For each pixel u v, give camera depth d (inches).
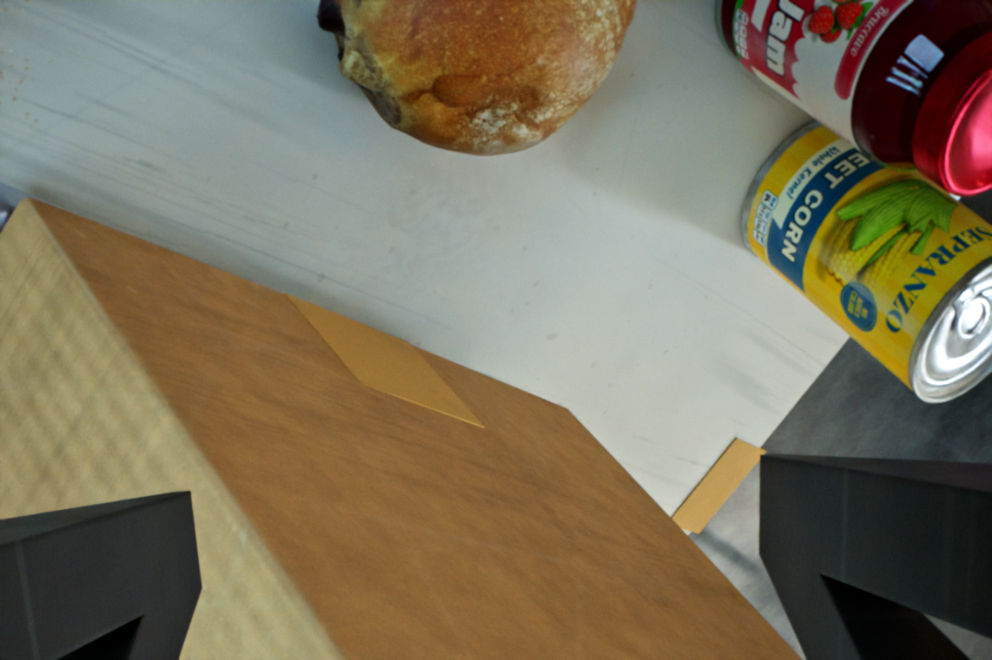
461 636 12.63
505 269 21.99
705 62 21.04
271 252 19.41
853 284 22.20
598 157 21.32
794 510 5.05
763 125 22.70
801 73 19.17
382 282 20.87
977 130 17.93
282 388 14.95
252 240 19.10
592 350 24.46
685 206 23.11
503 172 20.56
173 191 17.89
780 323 26.83
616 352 24.84
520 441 19.06
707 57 20.99
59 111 16.25
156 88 16.71
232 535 11.92
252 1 16.54
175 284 15.55
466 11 15.64
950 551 3.74
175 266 16.06
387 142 19.10
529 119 17.07
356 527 13.15
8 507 14.18
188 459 12.43
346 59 16.52
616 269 23.32
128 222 17.86
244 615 11.69
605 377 25.17
